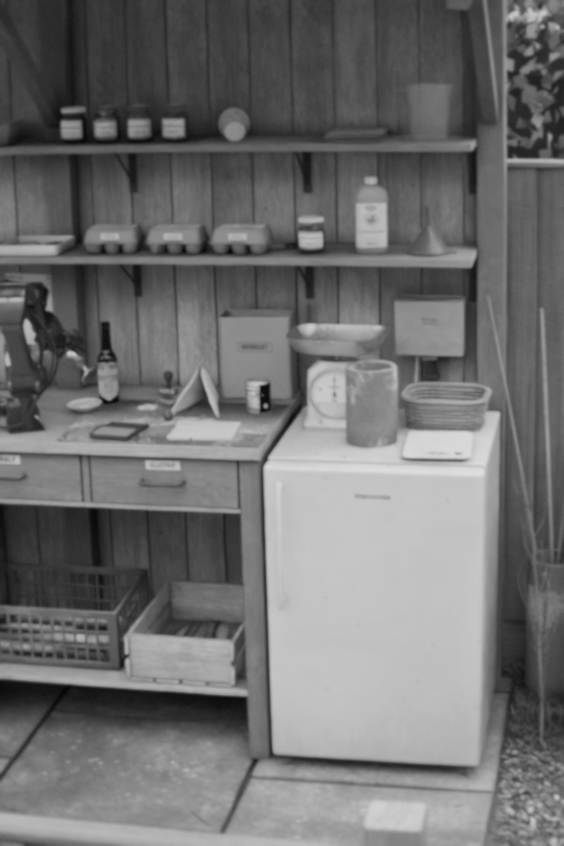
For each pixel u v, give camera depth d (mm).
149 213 4612
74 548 4860
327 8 4360
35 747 4452
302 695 4233
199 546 4864
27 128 4611
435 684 4153
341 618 4152
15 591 4821
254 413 4400
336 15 4361
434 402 4274
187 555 4886
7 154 4403
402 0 4317
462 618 4090
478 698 4144
